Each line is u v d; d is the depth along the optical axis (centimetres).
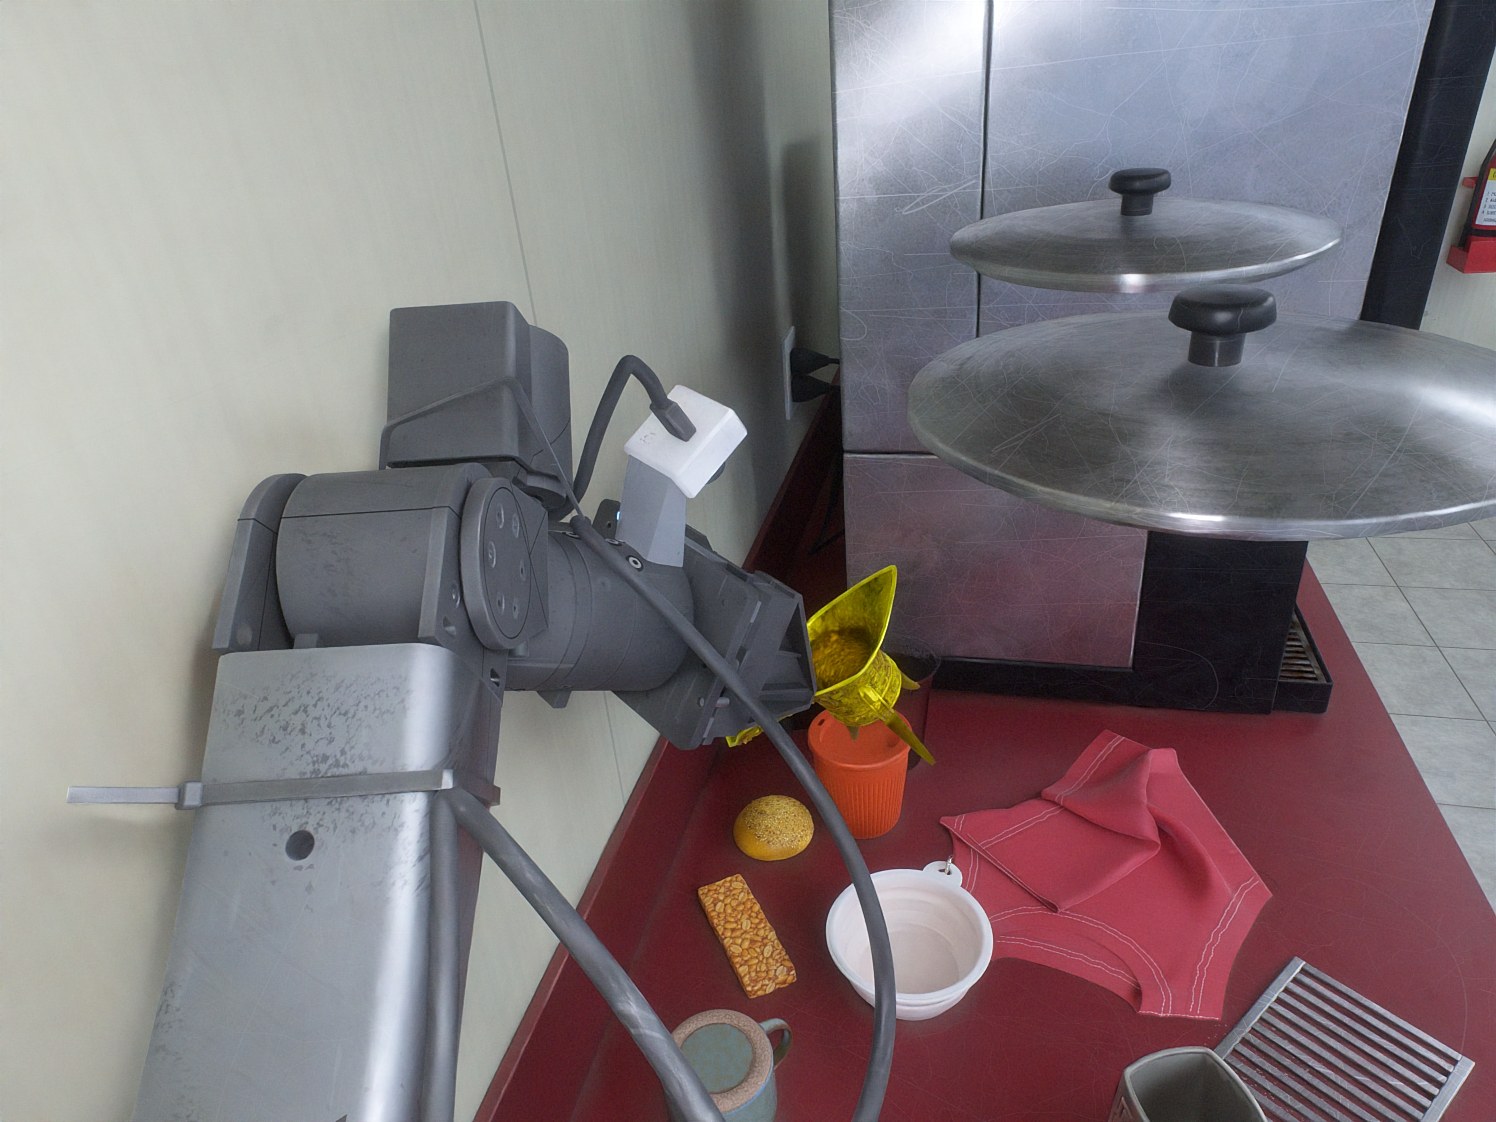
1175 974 79.0
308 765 23.3
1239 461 33.1
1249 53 76.6
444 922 20.8
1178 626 101.2
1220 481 32.4
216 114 37.8
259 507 26.0
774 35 123.6
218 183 38.0
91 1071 34.5
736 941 83.4
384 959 21.6
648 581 35.7
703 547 42.5
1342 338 41.8
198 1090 20.8
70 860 33.2
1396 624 275.9
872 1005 78.6
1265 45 76.2
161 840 36.7
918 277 90.1
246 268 39.5
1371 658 263.2
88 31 32.6
